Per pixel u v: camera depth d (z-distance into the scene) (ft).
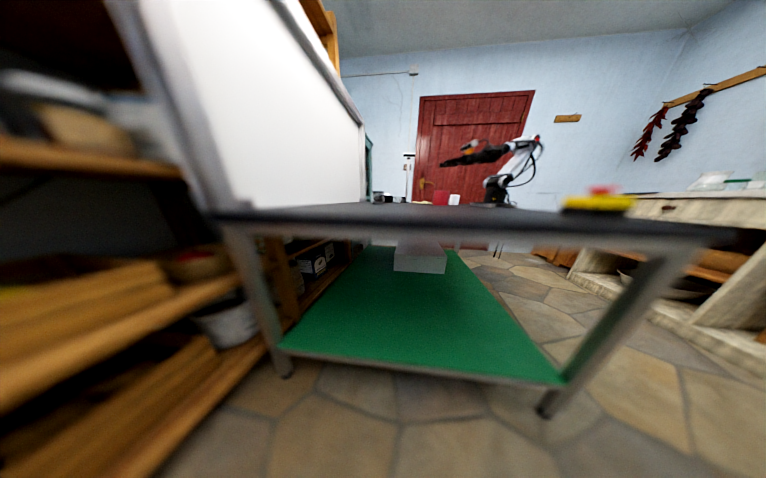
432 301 2.410
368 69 5.068
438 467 1.282
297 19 1.593
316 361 2.090
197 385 1.525
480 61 4.670
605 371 2.034
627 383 1.903
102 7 0.893
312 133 2.166
